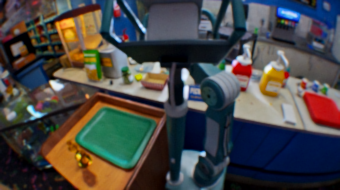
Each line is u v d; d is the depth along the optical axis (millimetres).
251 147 874
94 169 571
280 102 755
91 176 541
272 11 1989
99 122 804
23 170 1406
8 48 1949
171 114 319
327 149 495
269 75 753
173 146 410
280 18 1825
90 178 533
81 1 2435
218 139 421
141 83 1038
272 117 677
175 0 201
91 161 596
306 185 793
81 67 1526
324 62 1545
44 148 614
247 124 778
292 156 716
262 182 1091
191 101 893
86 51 1145
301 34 1985
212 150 459
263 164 922
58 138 701
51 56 4953
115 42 203
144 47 208
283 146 727
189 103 881
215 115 397
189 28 197
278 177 920
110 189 494
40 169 1328
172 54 234
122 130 741
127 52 237
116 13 2504
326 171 554
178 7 203
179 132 363
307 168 686
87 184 509
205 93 381
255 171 1022
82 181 521
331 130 434
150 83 1002
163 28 207
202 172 575
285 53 2023
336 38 1271
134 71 1307
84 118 855
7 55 1996
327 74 1590
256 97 835
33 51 2521
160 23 208
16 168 1409
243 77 835
